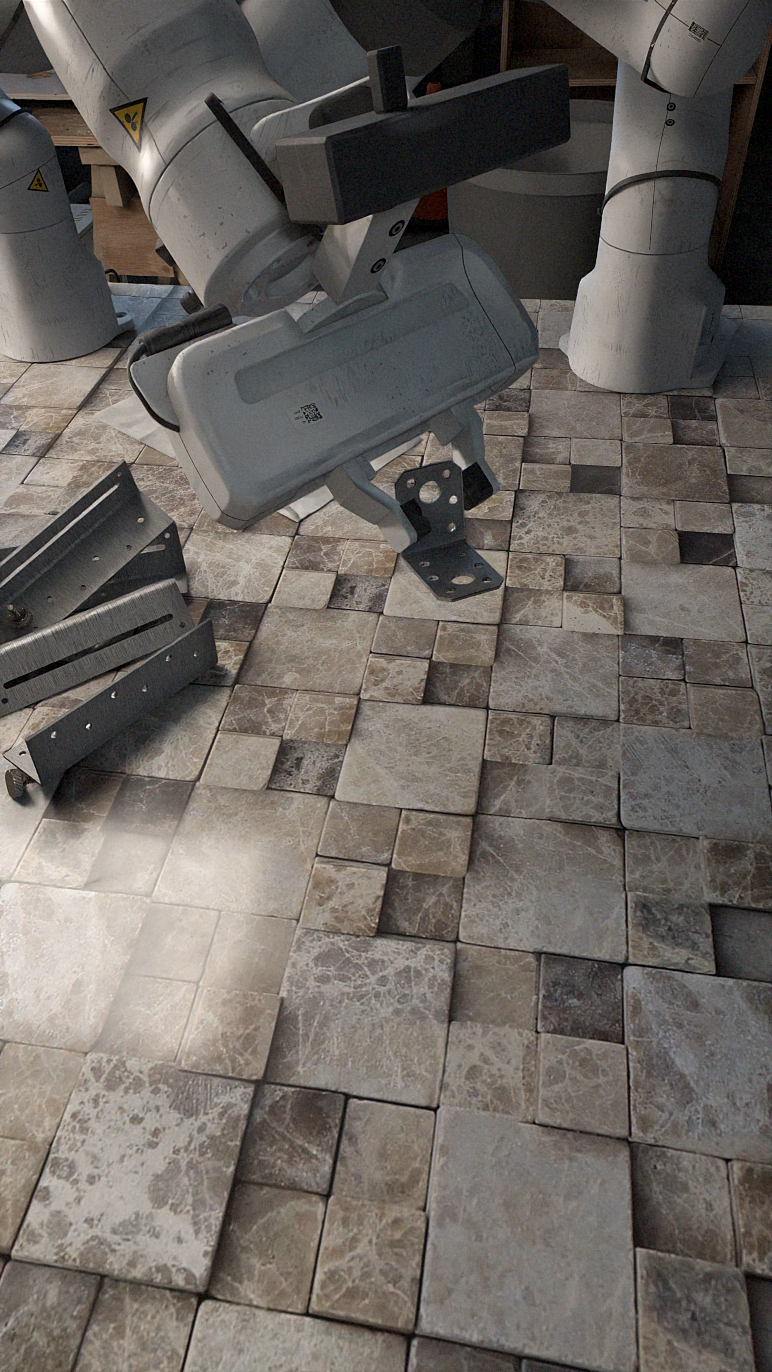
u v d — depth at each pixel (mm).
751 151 4169
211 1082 512
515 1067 512
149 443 984
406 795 646
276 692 722
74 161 4399
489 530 861
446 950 563
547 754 668
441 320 459
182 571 828
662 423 982
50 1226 467
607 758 664
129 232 2212
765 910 575
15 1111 506
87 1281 450
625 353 1008
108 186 2094
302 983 551
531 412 1008
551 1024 529
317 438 413
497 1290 441
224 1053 523
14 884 607
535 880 595
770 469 914
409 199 334
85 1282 449
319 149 307
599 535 849
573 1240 454
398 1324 433
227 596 806
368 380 432
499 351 470
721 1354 422
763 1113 492
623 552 831
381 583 811
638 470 922
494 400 1029
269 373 413
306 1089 508
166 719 705
